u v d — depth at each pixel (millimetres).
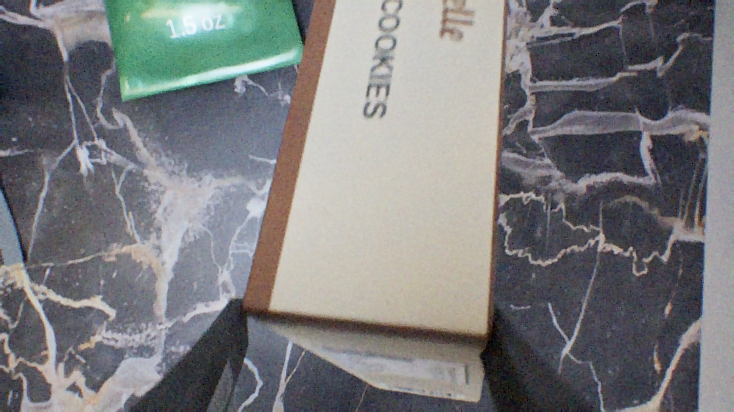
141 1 336
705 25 383
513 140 388
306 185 124
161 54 348
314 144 128
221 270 393
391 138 125
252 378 399
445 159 120
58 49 379
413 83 130
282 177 126
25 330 394
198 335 396
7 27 378
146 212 389
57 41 379
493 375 105
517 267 395
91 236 390
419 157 121
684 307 399
